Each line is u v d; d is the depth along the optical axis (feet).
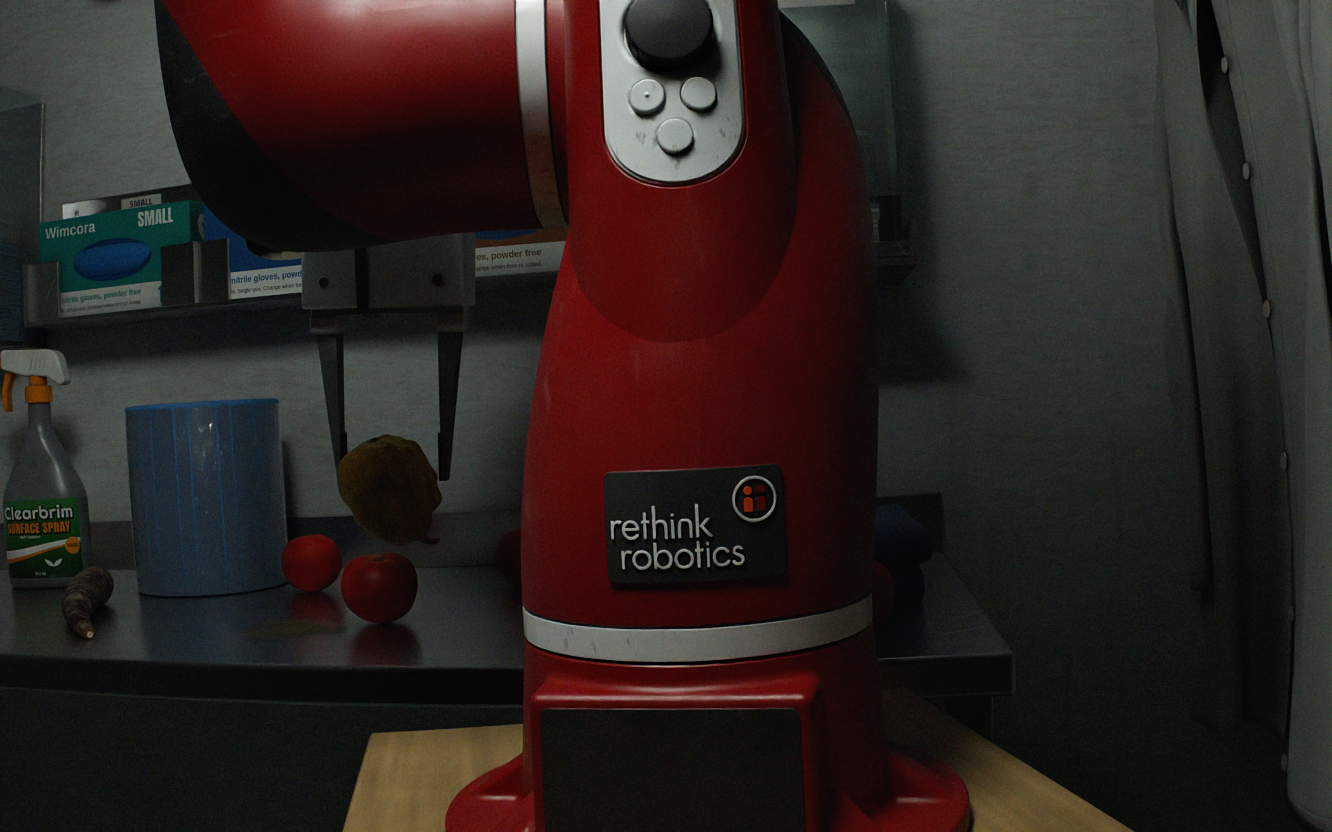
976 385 4.005
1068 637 3.997
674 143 1.308
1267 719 3.260
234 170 1.602
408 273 2.465
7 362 3.937
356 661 2.662
